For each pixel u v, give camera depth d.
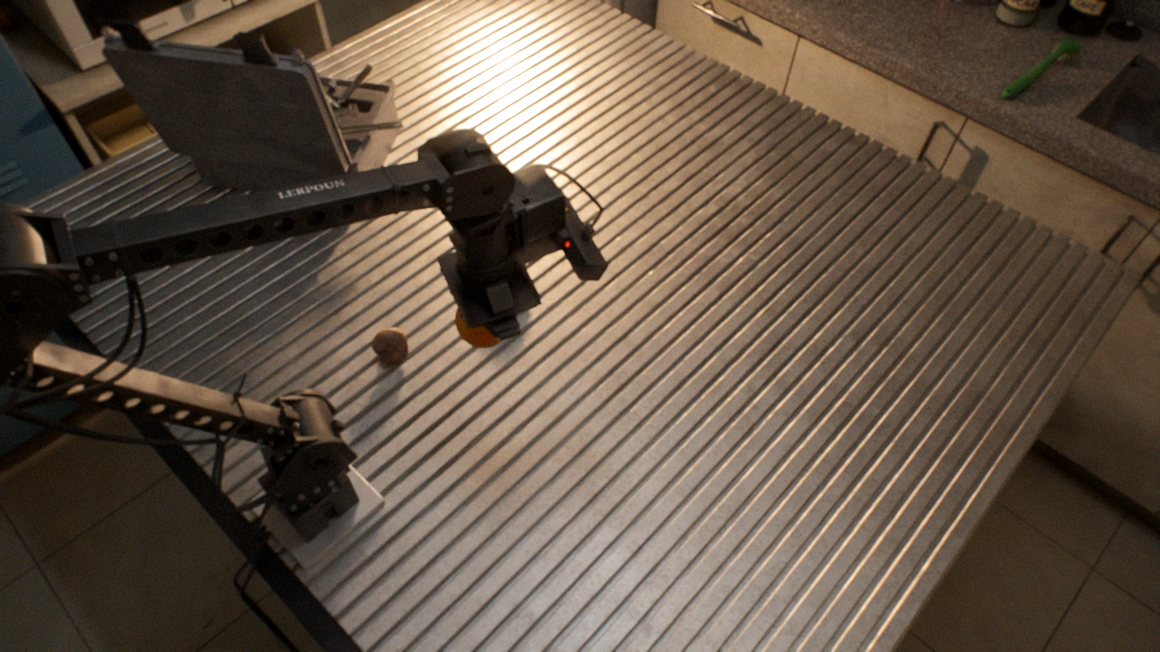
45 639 1.769
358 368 1.196
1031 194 1.621
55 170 1.644
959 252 1.357
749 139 1.535
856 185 1.458
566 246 0.881
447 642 0.957
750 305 1.280
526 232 0.827
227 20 1.741
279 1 1.791
